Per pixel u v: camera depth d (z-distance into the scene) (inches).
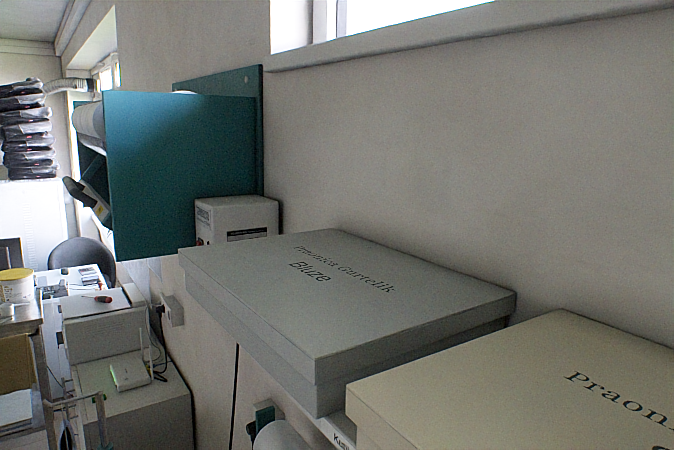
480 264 21.91
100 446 51.89
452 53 21.97
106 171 58.25
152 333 90.35
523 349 14.99
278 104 37.47
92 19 123.74
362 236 29.66
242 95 42.22
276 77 37.28
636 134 15.61
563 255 18.34
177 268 71.25
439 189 23.63
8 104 159.69
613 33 15.86
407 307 18.29
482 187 21.34
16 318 88.82
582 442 10.53
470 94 21.35
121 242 35.99
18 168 161.76
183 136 37.11
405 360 17.08
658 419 11.38
